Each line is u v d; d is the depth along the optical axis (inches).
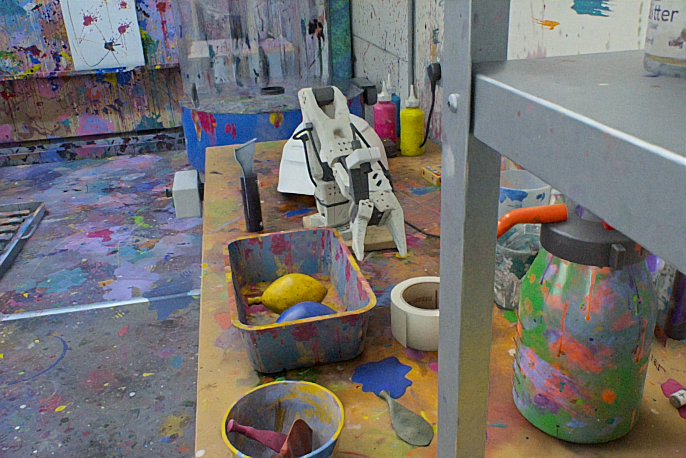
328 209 39.53
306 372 28.78
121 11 176.68
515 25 42.92
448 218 13.91
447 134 13.31
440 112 60.40
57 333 95.95
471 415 16.95
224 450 24.42
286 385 24.68
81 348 91.82
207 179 55.33
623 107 8.81
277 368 28.58
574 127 8.64
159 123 194.18
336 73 98.90
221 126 71.11
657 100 9.10
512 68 12.10
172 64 183.89
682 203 6.71
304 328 27.73
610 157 7.90
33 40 178.43
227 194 51.48
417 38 64.70
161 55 186.58
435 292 32.26
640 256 20.99
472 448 17.43
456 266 13.76
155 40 184.64
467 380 16.44
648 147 7.17
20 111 185.11
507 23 12.91
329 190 38.94
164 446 72.24
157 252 121.47
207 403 27.08
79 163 180.26
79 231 133.14
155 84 189.46
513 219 21.99
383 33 78.99
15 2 173.88
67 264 118.41
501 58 13.18
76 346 92.38
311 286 31.81
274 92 78.68
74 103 187.13
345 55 98.07
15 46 178.14
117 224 135.78
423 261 38.59
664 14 10.35
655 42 10.65
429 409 26.05
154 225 134.25
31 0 174.44
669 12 10.25
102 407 79.21
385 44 78.67
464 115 12.21
